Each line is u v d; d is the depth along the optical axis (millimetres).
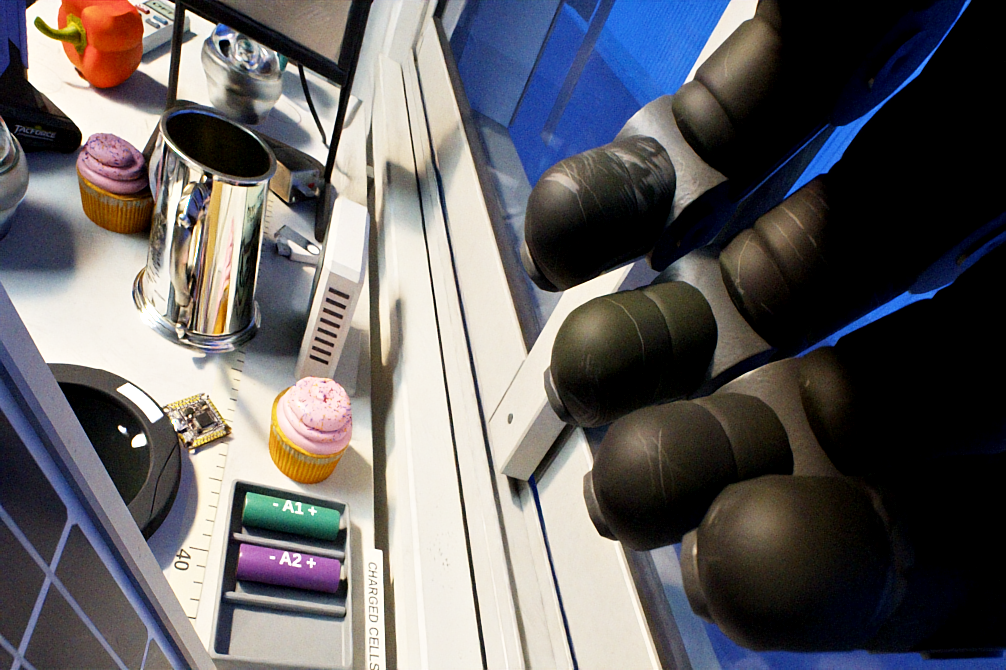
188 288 389
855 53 63
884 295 66
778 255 67
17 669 86
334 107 858
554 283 78
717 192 72
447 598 344
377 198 773
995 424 52
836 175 67
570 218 70
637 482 57
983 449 54
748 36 68
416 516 372
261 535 371
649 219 72
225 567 347
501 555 336
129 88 633
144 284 446
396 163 699
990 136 53
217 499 377
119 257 470
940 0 60
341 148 783
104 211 471
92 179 456
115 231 485
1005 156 53
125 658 119
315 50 533
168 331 439
